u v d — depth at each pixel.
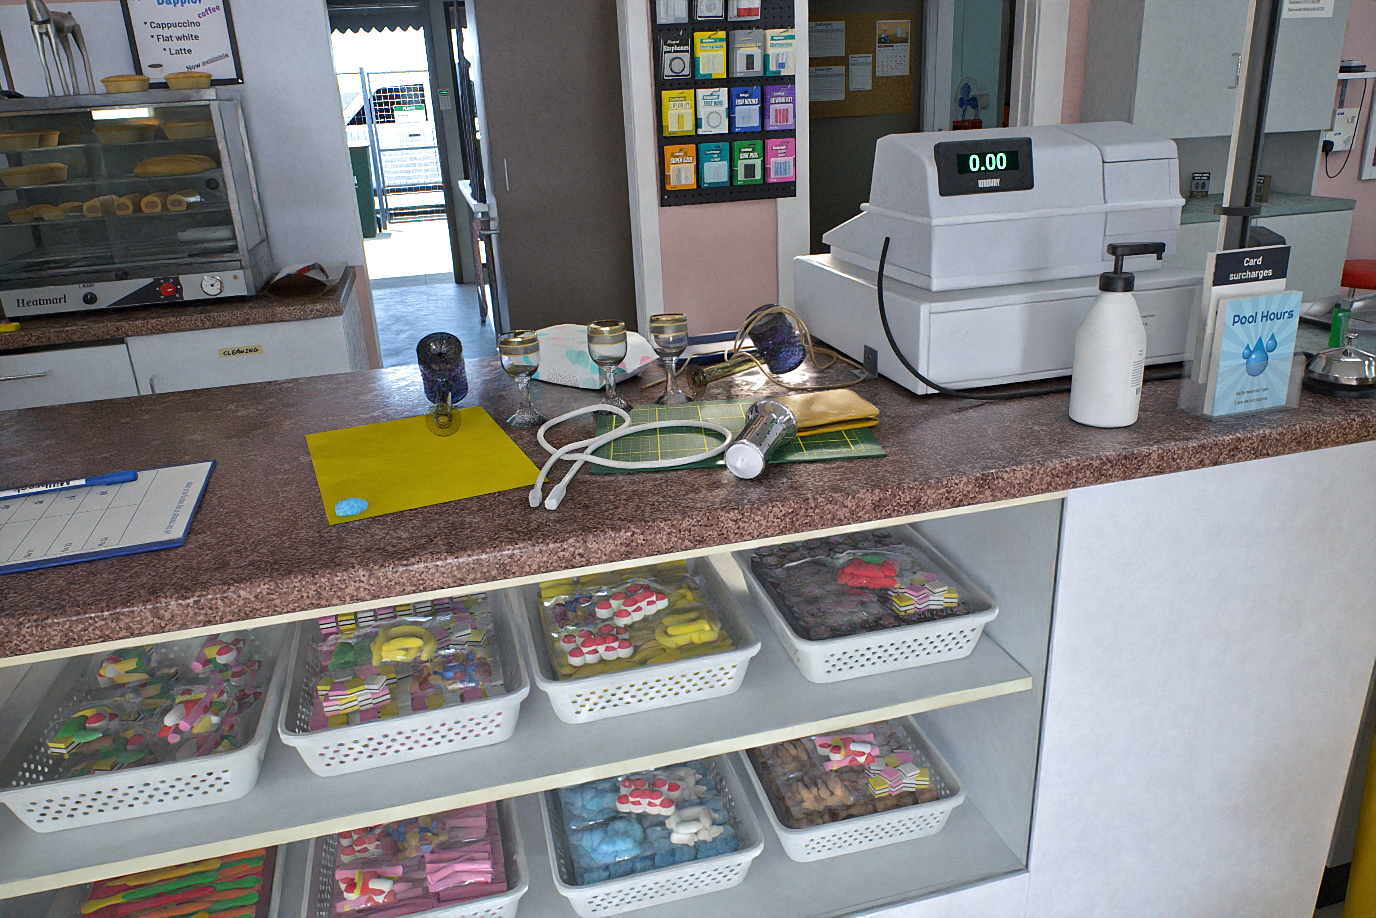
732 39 2.896
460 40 3.884
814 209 6.638
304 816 0.938
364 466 1.035
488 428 1.136
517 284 4.049
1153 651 1.096
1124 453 0.972
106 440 1.169
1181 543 1.054
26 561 0.840
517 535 0.852
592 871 1.131
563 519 0.880
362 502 0.914
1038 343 1.175
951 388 1.165
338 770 0.988
